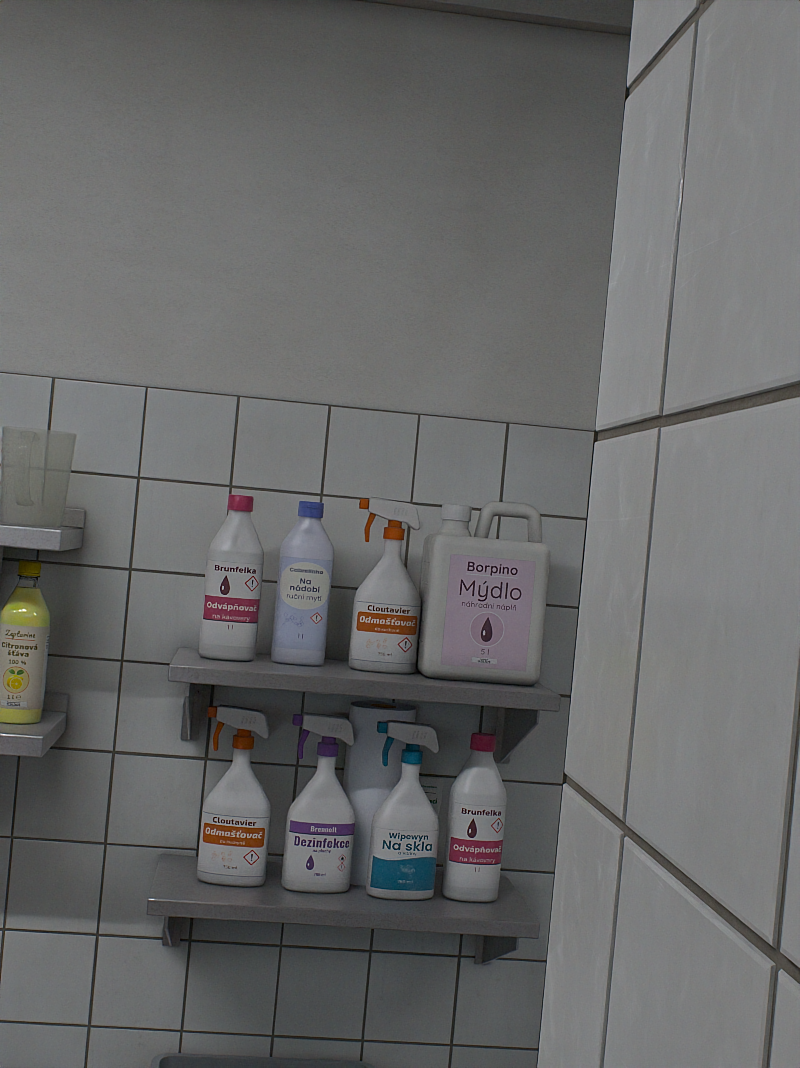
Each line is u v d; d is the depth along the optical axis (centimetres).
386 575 215.5
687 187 49.8
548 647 233.6
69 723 225.6
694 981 41.6
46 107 224.6
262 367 228.7
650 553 50.3
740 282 43.2
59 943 225.9
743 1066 37.2
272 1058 224.2
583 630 59.3
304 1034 230.1
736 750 39.8
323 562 215.1
